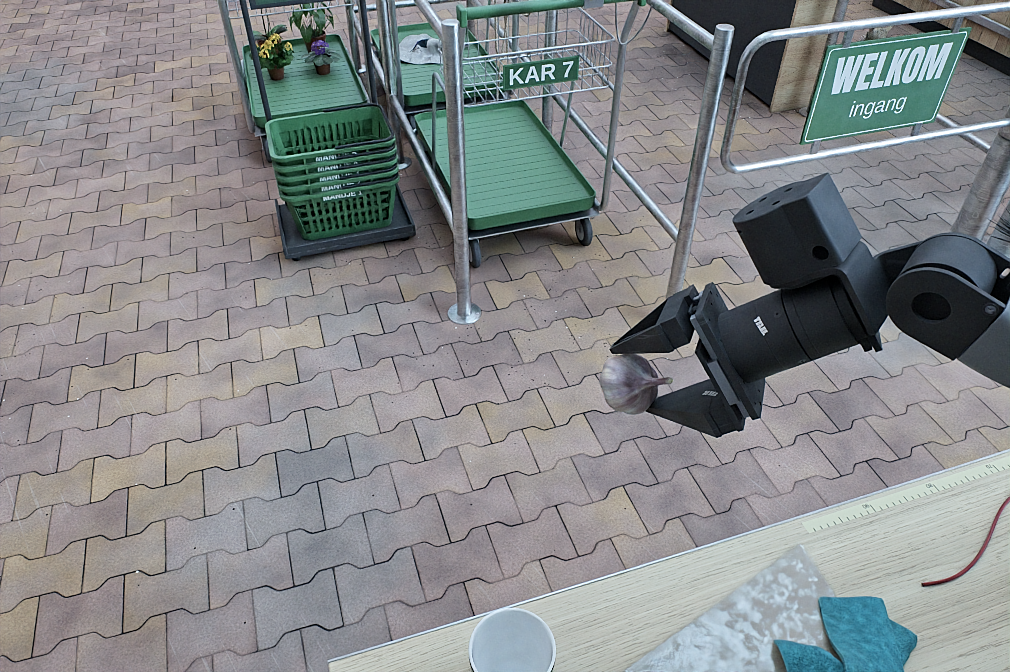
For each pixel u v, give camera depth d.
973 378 2.364
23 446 2.171
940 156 3.412
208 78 4.060
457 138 2.128
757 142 3.507
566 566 1.884
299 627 1.766
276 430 2.216
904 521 0.932
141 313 2.610
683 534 1.950
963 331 0.488
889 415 2.251
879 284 0.550
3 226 3.015
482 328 2.547
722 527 1.965
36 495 2.043
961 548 0.903
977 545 0.906
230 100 3.856
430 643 0.820
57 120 3.707
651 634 0.826
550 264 2.810
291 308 2.627
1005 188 2.601
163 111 3.769
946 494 0.961
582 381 2.361
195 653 1.719
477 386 2.346
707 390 0.649
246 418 2.250
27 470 2.106
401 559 1.899
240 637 1.747
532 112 3.228
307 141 2.831
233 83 4.010
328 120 2.814
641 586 0.869
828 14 3.460
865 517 0.937
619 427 2.221
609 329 2.541
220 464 2.123
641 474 2.094
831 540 0.913
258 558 1.902
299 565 1.887
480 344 2.488
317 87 3.499
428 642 0.821
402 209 3.000
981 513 0.939
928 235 2.947
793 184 0.563
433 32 4.002
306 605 1.807
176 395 2.321
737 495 2.040
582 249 2.880
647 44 4.388
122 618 1.781
